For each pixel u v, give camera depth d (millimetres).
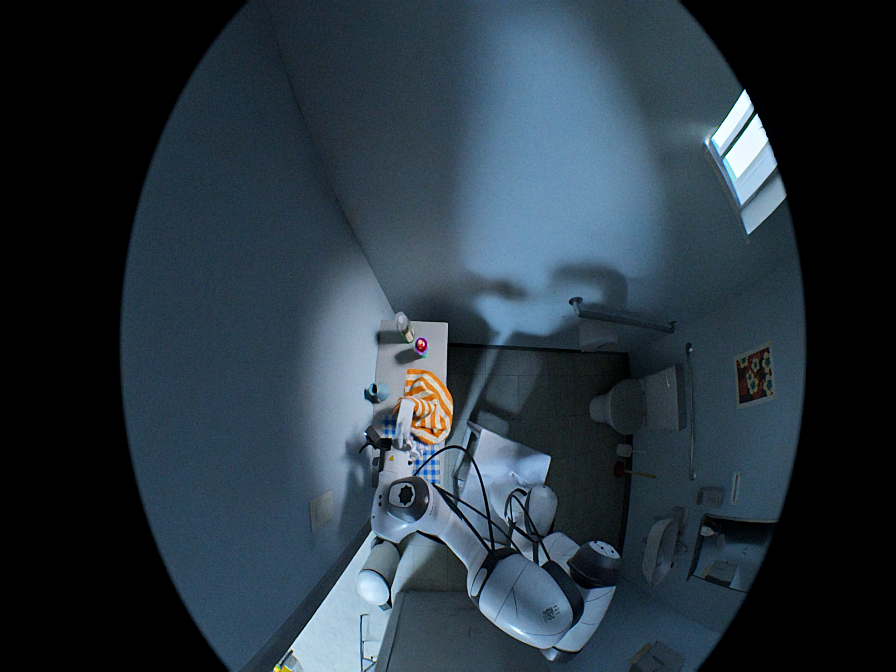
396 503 361
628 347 1592
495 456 875
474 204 496
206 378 116
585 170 354
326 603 1073
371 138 316
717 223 251
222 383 146
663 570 648
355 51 155
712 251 352
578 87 203
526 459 880
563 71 188
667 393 1070
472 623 939
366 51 162
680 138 165
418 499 360
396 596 1177
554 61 177
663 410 1095
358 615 1103
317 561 307
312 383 400
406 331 763
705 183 194
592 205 436
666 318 948
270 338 259
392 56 182
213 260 117
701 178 194
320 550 332
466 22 143
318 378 426
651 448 1292
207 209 85
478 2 113
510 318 1167
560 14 102
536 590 192
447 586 1291
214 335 132
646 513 1160
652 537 788
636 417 1238
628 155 278
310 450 372
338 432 517
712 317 713
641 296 786
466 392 1659
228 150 88
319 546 333
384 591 905
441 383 854
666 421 1047
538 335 1410
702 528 468
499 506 721
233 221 141
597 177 359
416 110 280
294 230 295
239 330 183
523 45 167
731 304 514
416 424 780
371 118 277
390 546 1291
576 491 1537
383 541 1315
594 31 103
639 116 191
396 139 329
